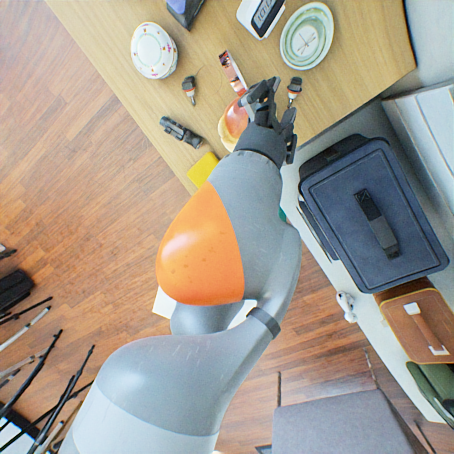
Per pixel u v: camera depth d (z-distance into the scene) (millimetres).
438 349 758
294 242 290
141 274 1952
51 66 1469
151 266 1901
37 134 1660
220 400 242
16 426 3129
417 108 534
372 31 514
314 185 643
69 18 620
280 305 275
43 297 2311
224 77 595
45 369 2776
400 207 618
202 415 228
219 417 248
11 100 1604
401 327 793
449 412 866
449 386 887
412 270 675
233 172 318
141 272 1944
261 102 420
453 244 865
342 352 1847
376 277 704
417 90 546
